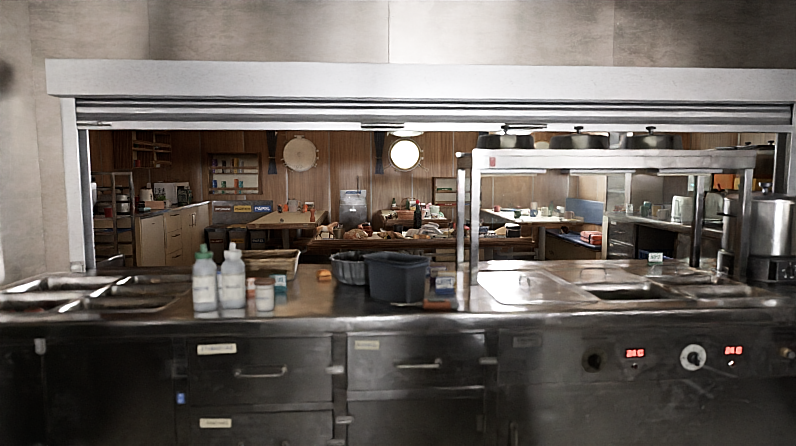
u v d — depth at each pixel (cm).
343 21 205.3
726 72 209.9
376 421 150.2
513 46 211.1
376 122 204.3
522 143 181.0
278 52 204.6
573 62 213.6
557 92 205.6
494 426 152.9
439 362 147.6
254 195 710.5
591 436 156.2
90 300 163.1
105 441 144.8
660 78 208.2
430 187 727.4
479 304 155.9
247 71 196.1
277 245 598.1
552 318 148.4
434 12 207.6
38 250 201.2
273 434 148.3
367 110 210.3
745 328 155.9
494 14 209.3
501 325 147.5
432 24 208.0
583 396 154.8
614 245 491.2
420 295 157.4
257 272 186.4
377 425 150.3
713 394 157.8
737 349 156.0
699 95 210.0
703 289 178.0
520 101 212.4
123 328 139.7
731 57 218.3
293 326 143.1
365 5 205.2
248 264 185.4
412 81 201.0
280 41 204.3
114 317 142.3
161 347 143.4
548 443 155.4
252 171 706.4
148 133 604.7
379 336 147.7
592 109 217.4
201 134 697.5
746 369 157.2
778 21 218.4
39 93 199.5
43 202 203.5
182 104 205.3
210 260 148.9
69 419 143.5
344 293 170.0
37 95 199.5
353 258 199.0
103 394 143.5
